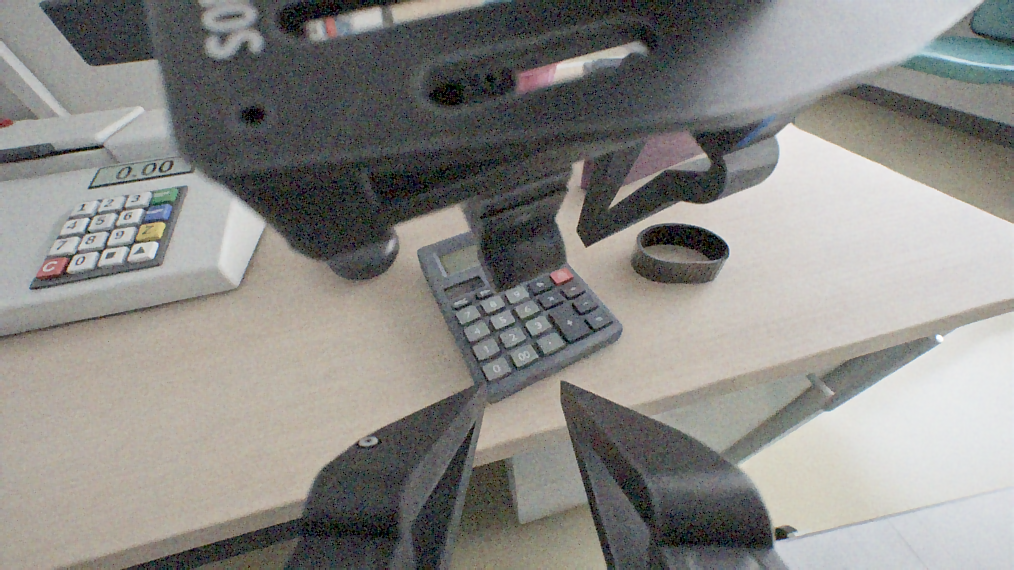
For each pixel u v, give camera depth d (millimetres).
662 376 209
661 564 58
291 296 277
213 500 176
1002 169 1622
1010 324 1040
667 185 106
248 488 179
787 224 303
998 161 1673
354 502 62
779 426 532
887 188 332
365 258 264
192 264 265
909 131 1944
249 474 184
